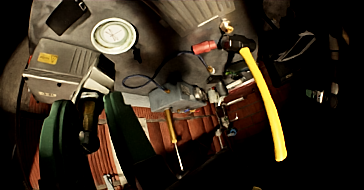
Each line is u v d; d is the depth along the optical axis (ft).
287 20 3.297
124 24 0.566
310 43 1.925
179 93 1.417
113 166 1.044
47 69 0.332
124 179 1.047
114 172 1.013
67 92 0.523
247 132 7.622
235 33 0.929
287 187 3.323
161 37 0.820
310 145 3.992
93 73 0.191
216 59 1.341
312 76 4.300
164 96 1.531
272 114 0.699
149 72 1.254
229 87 2.413
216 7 0.595
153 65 1.151
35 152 0.281
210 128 4.195
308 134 4.385
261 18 3.742
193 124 3.174
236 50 0.941
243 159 7.319
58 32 0.323
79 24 0.427
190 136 2.797
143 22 0.639
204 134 3.533
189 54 1.129
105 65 0.246
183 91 1.497
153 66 1.167
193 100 1.697
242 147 7.602
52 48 0.365
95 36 0.535
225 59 1.386
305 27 3.800
